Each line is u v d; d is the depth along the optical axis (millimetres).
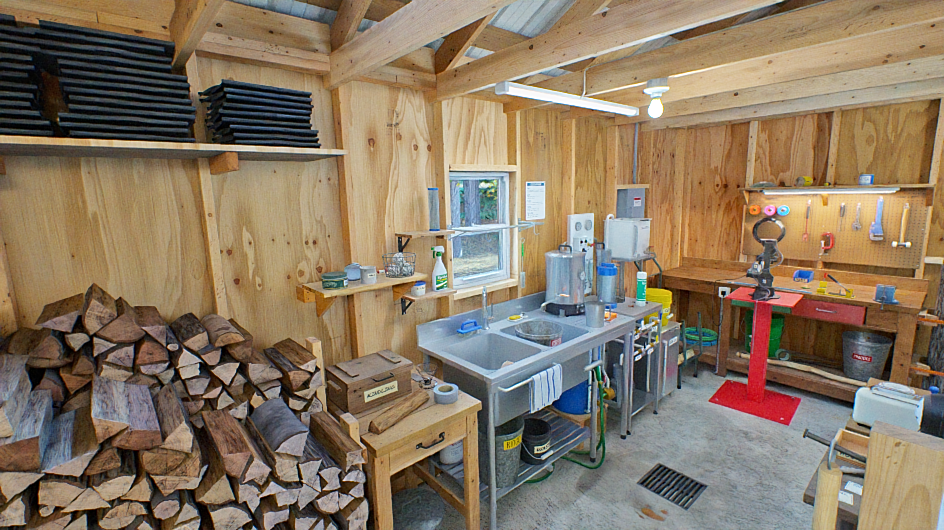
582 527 2268
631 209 3890
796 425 3154
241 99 1498
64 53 1208
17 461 939
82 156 1534
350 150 2214
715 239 4514
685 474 2657
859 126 3562
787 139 3940
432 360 2719
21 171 1460
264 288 2012
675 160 4599
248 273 1960
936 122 3238
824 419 3223
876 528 523
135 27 1545
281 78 1962
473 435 2005
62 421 1176
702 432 3099
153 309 1603
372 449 1653
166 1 1633
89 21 1468
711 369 4141
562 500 2467
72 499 1008
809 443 2934
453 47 2312
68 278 1566
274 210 2004
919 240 3318
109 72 1299
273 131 1601
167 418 1214
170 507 1140
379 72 2177
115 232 1638
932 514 484
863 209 3538
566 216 3395
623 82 2216
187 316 1696
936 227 3306
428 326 2526
